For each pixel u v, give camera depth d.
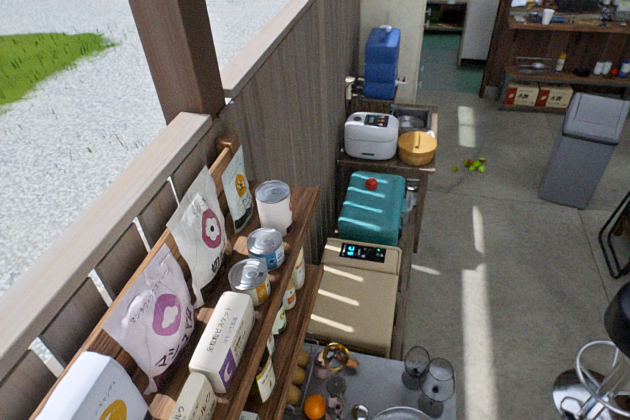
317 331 1.659
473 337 2.518
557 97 4.367
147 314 0.620
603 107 2.947
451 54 5.778
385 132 2.507
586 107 2.985
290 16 1.538
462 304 2.698
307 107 1.885
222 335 0.694
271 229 0.905
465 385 2.300
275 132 1.478
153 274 0.652
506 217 3.294
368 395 1.429
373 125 2.545
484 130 4.270
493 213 3.334
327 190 2.560
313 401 1.349
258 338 0.752
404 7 2.857
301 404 1.340
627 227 2.819
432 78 5.227
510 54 4.441
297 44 1.610
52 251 0.672
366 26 2.993
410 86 3.198
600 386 2.080
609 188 3.517
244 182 0.969
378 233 2.167
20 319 0.576
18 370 0.560
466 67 5.439
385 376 1.477
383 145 2.545
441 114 4.545
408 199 2.956
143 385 0.706
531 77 4.282
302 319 1.142
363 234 2.203
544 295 2.729
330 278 1.854
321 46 1.986
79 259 0.657
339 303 1.753
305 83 1.787
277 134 1.503
